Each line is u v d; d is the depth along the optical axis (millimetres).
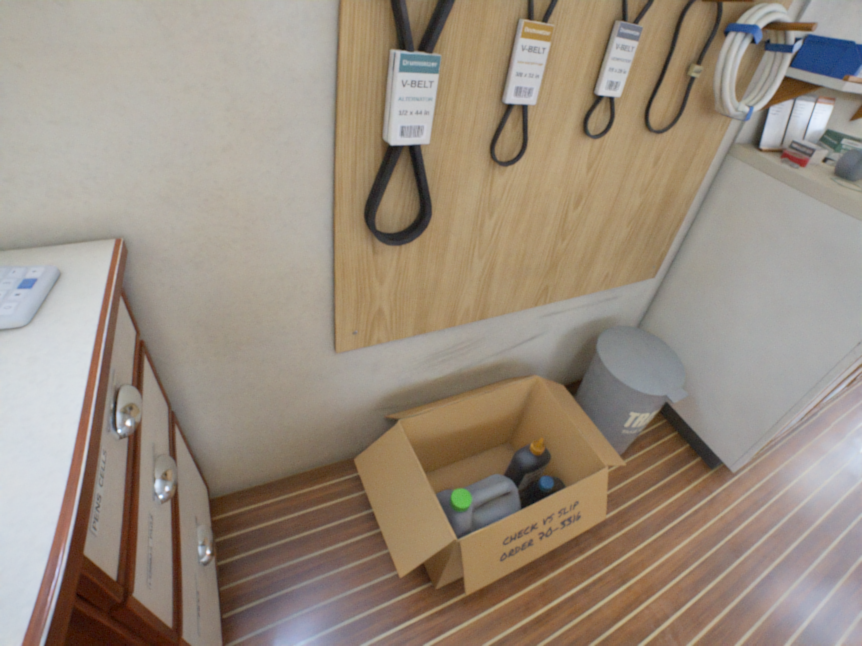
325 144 625
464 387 1224
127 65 450
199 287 667
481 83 661
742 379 1186
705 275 1249
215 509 997
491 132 728
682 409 1393
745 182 1090
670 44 777
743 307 1154
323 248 736
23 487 295
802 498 1274
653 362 1146
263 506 1028
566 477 1069
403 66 550
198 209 592
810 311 996
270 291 738
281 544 965
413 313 917
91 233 538
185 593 571
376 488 893
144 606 418
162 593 483
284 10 491
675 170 1034
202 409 827
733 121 1047
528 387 1129
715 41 824
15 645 235
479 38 612
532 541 844
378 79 586
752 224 1093
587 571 1023
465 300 968
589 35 689
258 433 949
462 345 1094
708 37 809
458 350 1099
